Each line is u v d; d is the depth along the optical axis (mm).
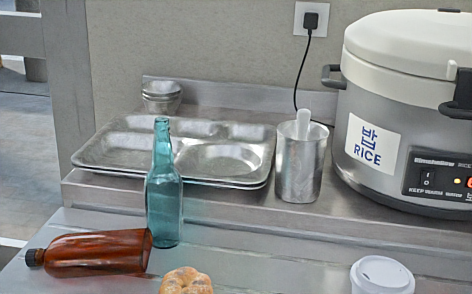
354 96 1024
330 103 1461
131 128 1343
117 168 1081
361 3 1366
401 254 1007
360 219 1016
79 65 1580
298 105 1480
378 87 957
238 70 1501
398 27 987
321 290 906
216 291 895
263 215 1049
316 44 1431
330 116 1477
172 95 1399
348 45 1031
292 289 906
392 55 920
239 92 1496
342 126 1085
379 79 951
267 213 1045
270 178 1151
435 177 942
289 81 1487
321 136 1068
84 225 1058
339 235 1049
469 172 927
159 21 1484
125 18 1498
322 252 1004
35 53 1608
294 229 1062
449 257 1007
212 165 1171
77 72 1591
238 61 1490
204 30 1471
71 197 1117
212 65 1509
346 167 1084
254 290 896
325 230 1037
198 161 1169
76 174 1137
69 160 1746
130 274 924
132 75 1567
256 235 1047
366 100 992
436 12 1087
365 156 1024
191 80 1508
